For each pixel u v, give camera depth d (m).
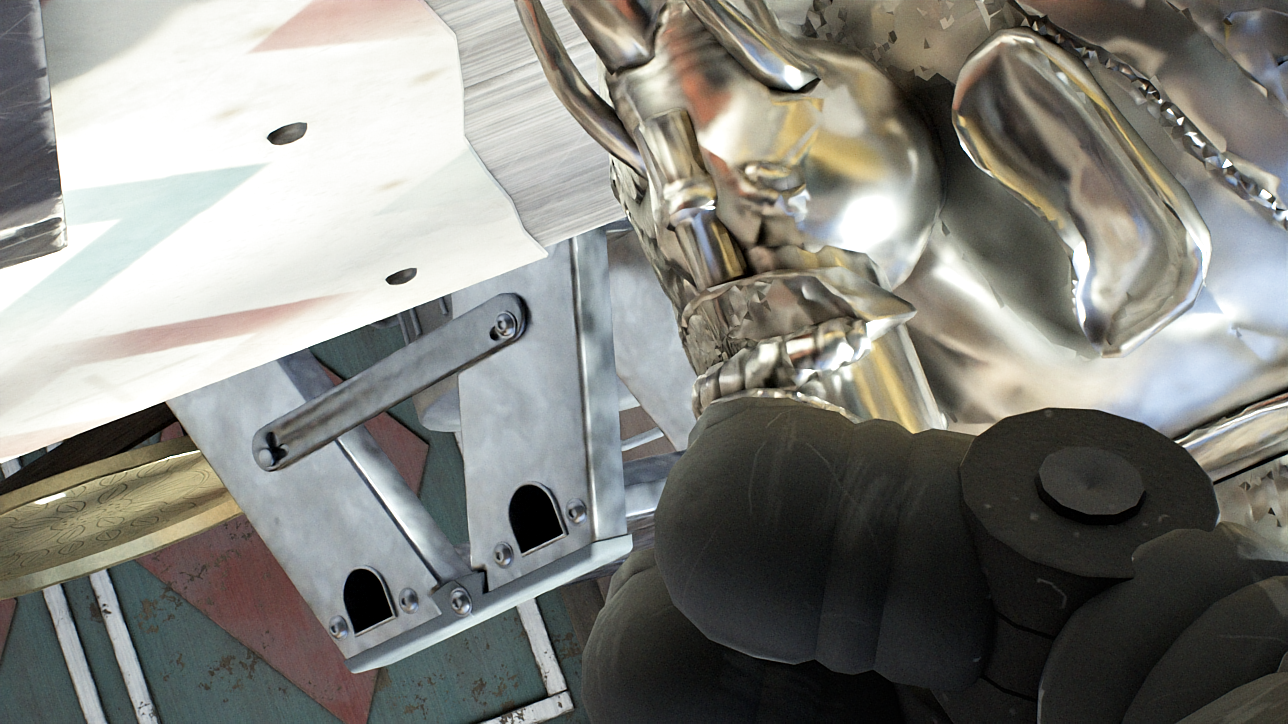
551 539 1.582
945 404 0.330
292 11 0.486
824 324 0.293
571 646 3.155
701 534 0.138
